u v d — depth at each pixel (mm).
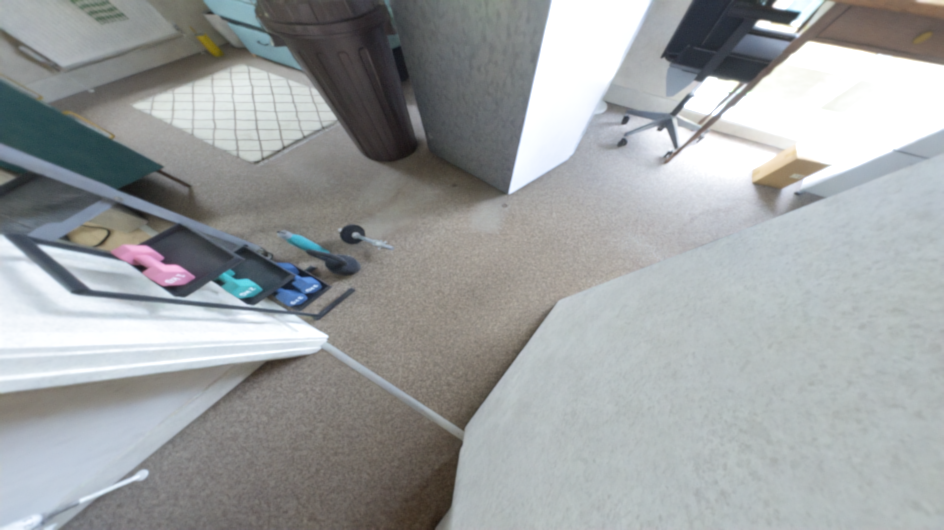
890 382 121
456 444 788
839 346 147
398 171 1361
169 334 477
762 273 234
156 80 1794
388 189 1298
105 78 1760
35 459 523
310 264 1090
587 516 206
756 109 1439
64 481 616
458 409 832
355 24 776
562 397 391
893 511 97
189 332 516
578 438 288
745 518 129
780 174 1227
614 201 1261
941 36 684
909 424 108
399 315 983
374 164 1386
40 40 1470
